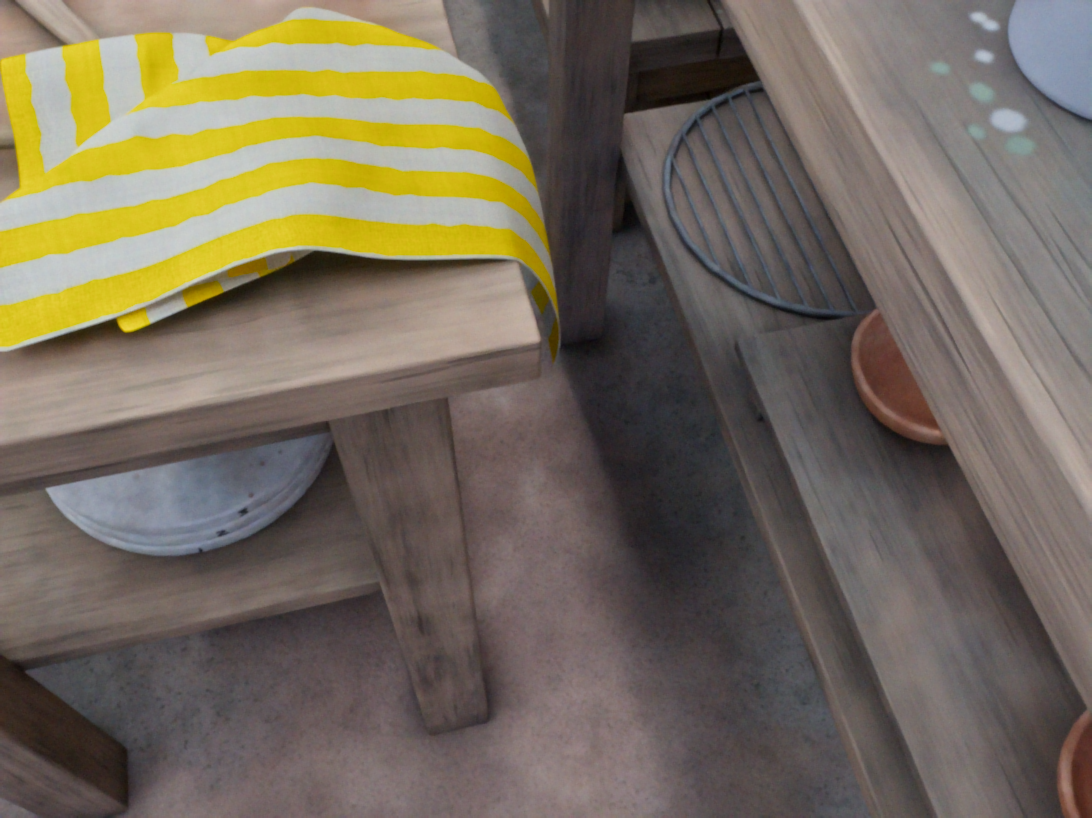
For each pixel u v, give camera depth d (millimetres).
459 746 998
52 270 405
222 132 435
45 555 829
